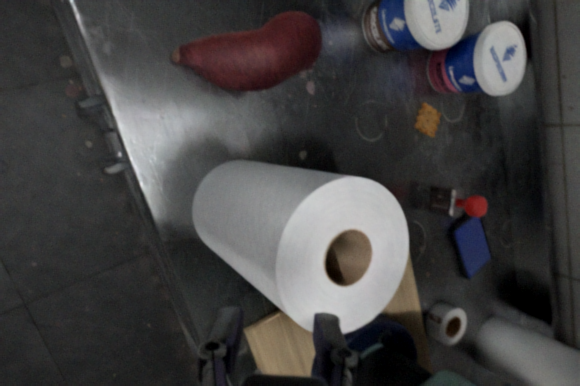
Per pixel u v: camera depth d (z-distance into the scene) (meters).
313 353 0.571
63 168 1.176
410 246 0.655
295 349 0.555
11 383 1.190
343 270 0.328
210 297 0.498
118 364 1.334
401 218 0.321
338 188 0.287
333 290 0.298
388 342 0.559
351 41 0.544
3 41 1.065
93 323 1.278
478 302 0.767
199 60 0.413
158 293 1.366
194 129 0.459
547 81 0.655
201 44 0.413
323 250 0.288
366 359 0.547
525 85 0.657
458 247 0.697
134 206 1.052
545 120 0.681
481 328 0.781
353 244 0.331
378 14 0.513
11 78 1.085
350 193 0.293
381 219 0.311
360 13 0.545
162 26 0.426
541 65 0.654
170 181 0.454
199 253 0.483
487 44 0.522
